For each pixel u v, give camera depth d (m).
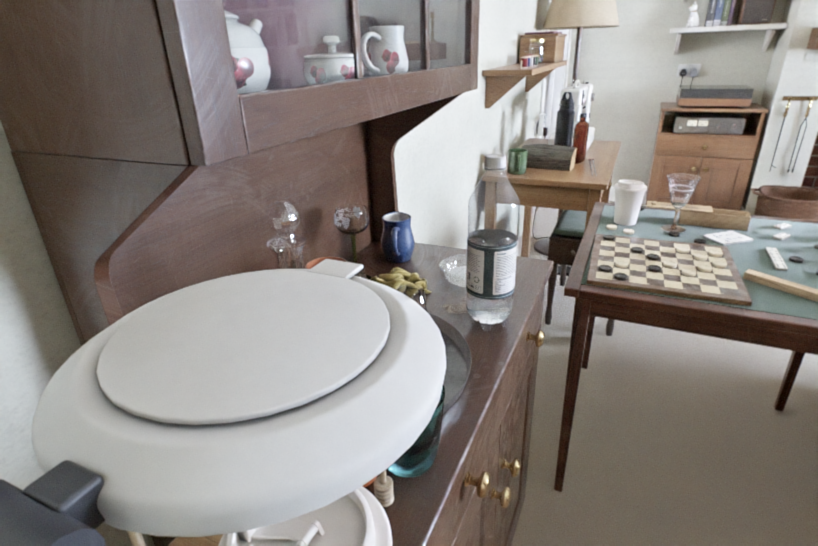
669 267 1.234
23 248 0.541
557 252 2.180
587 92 2.481
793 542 1.306
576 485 1.498
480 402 0.662
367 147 1.135
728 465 1.547
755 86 3.440
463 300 0.929
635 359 2.076
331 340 0.190
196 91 0.374
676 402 1.823
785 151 3.189
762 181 3.305
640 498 1.447
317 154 0.961
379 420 0.163
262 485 0.142
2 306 0.531
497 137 2.288
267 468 0.144
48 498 0.135
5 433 0.552
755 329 1.070
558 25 2.563
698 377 1.952
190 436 0.151
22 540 0.120
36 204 0.516
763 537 1.322
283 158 0.870
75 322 0.578
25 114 0.464
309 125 0.507
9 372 0.547
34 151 0.481
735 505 1.415
